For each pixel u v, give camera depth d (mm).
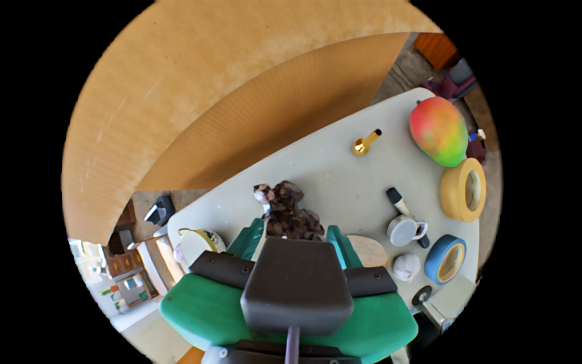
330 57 137
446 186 142
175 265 1050
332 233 128
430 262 144
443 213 155
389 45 119
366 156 197
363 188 197
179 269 1036
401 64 751
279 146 389
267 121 242
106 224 68
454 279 120
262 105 192
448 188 137
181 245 212
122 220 1285
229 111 172
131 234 1634
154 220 1225
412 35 654
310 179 217
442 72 606
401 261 155
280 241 56
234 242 103
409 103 174
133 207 1565
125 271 977
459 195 112
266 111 212
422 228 155
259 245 234
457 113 84
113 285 803
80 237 56
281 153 228
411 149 177
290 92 188
